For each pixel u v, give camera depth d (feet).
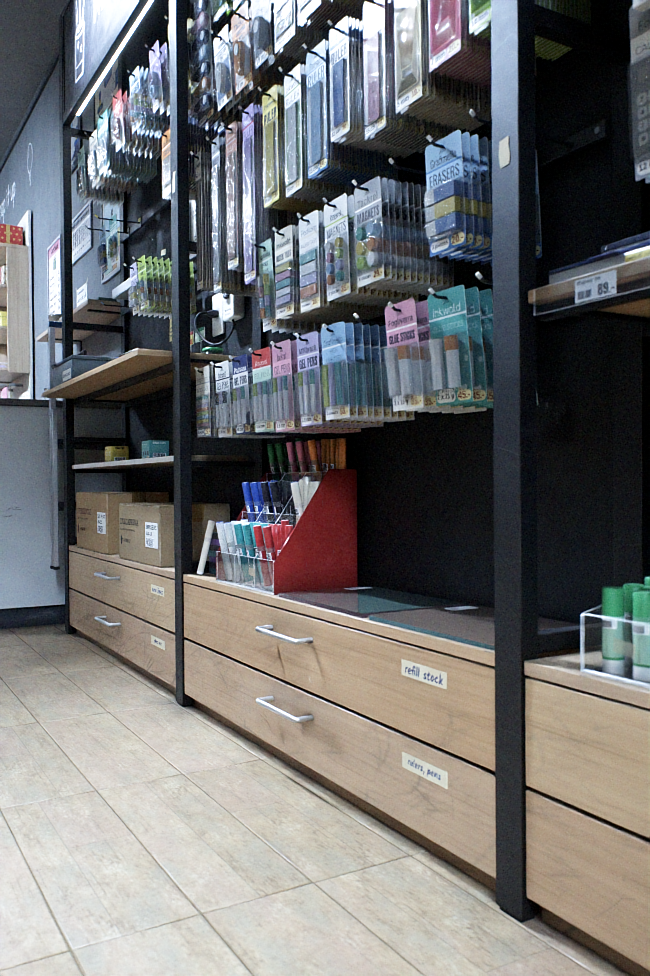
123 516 8.302
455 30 4.009
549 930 3.428
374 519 5.807
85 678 7.957
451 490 5.073
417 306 4.383
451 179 4.051
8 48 15.324
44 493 10.930
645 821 2.943
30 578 10.850
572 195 4.212
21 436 10.783
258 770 5.369
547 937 3.375
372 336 5.016
